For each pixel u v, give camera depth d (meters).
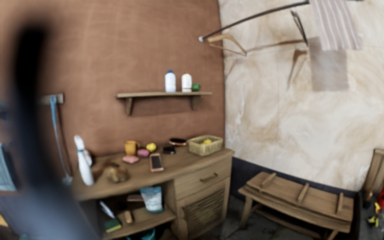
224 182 0.913
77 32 0.607
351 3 0.259
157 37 0.959
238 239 0.824
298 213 0.576
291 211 0.615
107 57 0.773
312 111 0.763
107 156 0.813
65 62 0.603
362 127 0.438
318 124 0.730
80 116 0.713
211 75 1.310
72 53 0.621
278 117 0.998
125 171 0.594
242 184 1.341
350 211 0.318
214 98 1.359
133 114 0.930
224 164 0.885
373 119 0.358
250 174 1.256
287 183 0.841
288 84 0.895
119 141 0.884
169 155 0.872
